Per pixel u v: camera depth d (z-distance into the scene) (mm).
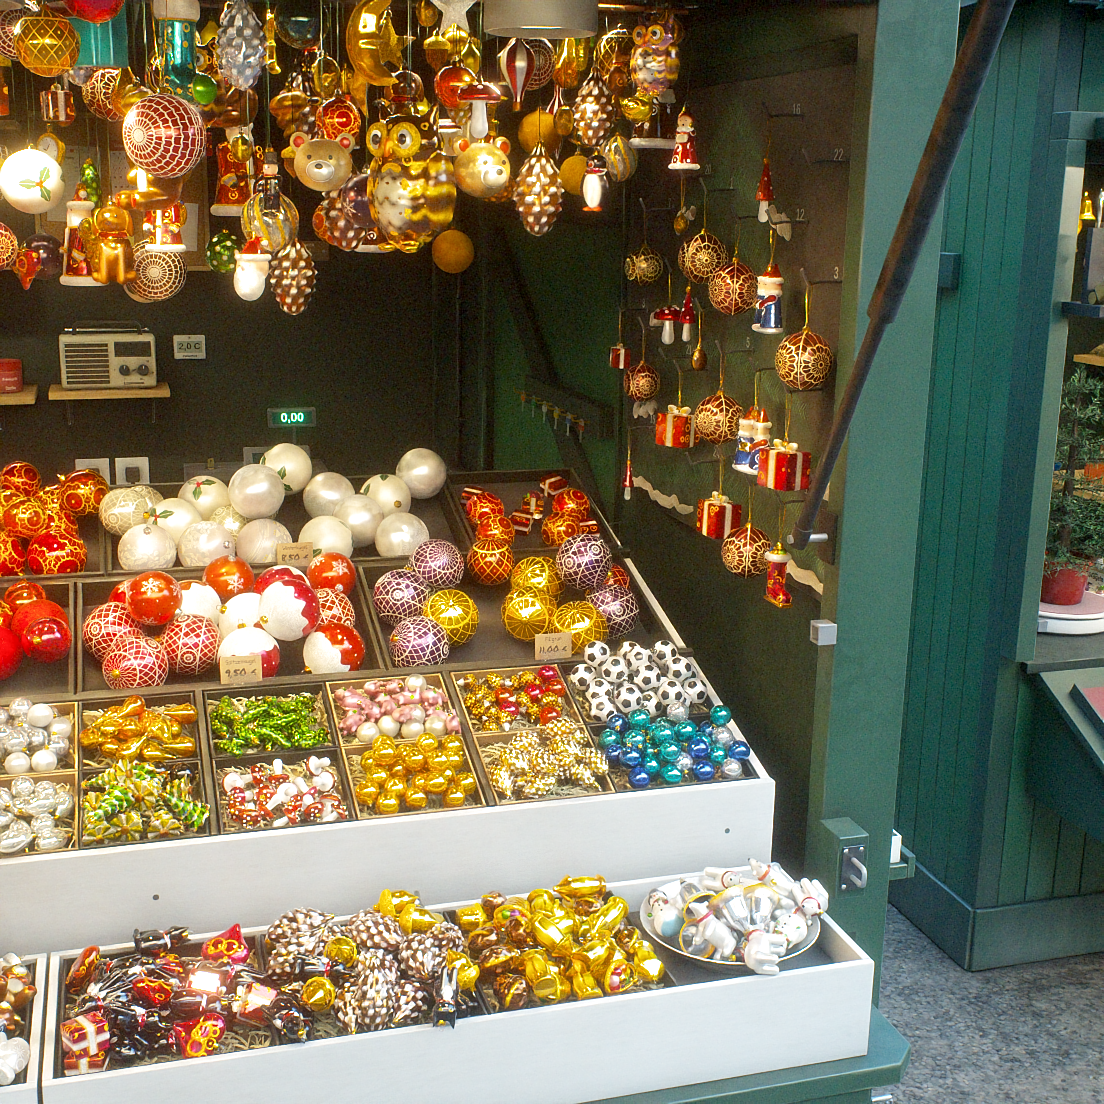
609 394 2657
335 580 1966
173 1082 1311
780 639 1969
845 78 1693
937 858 3578
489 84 1476
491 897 1579
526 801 1659
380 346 3927
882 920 1807
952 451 3420
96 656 1825
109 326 3713
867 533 1670
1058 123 2972
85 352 3569
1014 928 3459
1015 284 3148
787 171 1849
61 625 1785
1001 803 3373
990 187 3217
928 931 3610
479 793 1663
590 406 2669
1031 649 3219
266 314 3820
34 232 3609
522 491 2330
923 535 3563
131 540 1984
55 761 1624
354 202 1607
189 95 1527
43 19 1332
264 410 3877
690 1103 1455
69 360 3562
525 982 1417
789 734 1957
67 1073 1303
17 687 1797
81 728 1685
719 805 1710
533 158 1756
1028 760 3357
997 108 3177
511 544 2140
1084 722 3157
